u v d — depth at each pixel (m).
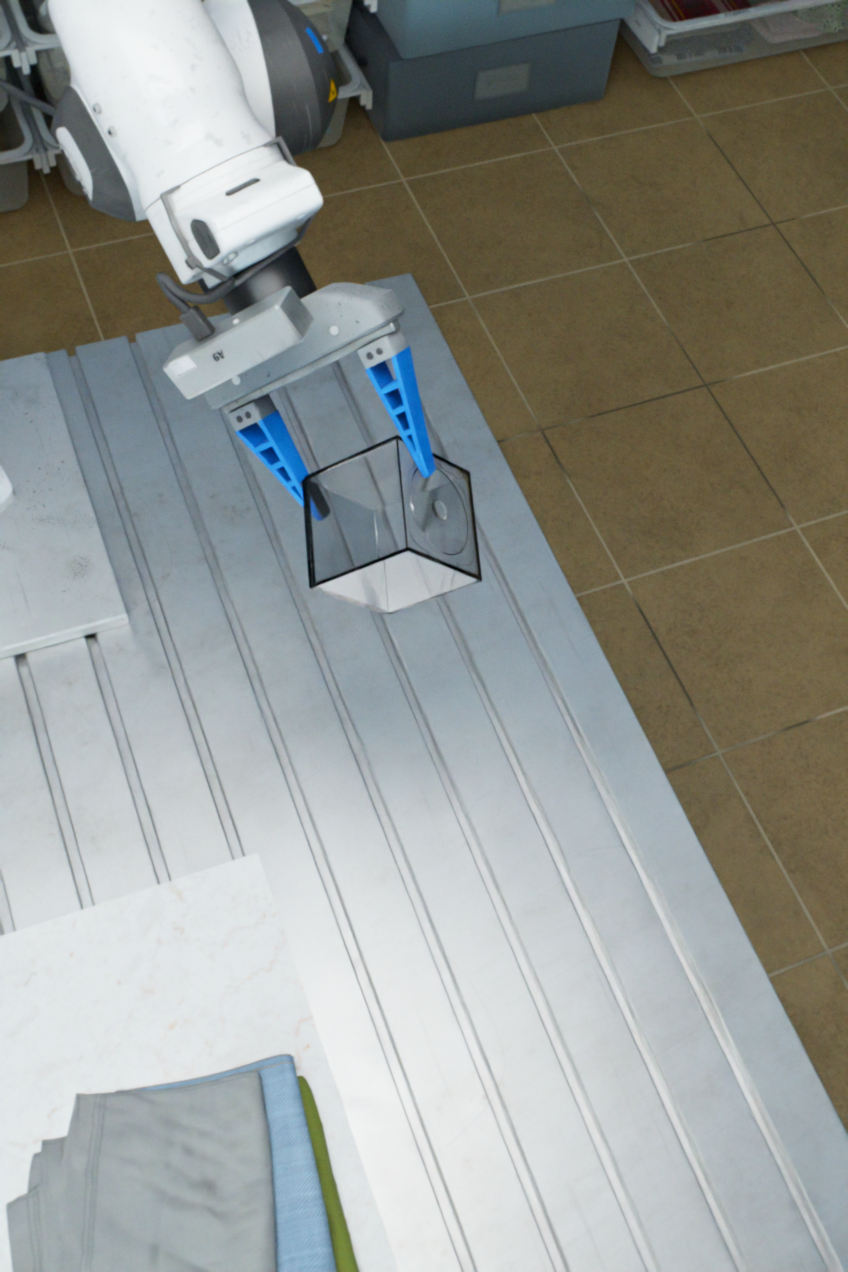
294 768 1.118
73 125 0.811
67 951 1.024
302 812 1.111
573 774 1.136
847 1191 0.982
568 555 2.258
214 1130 0.944
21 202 2.514
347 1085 0.992
